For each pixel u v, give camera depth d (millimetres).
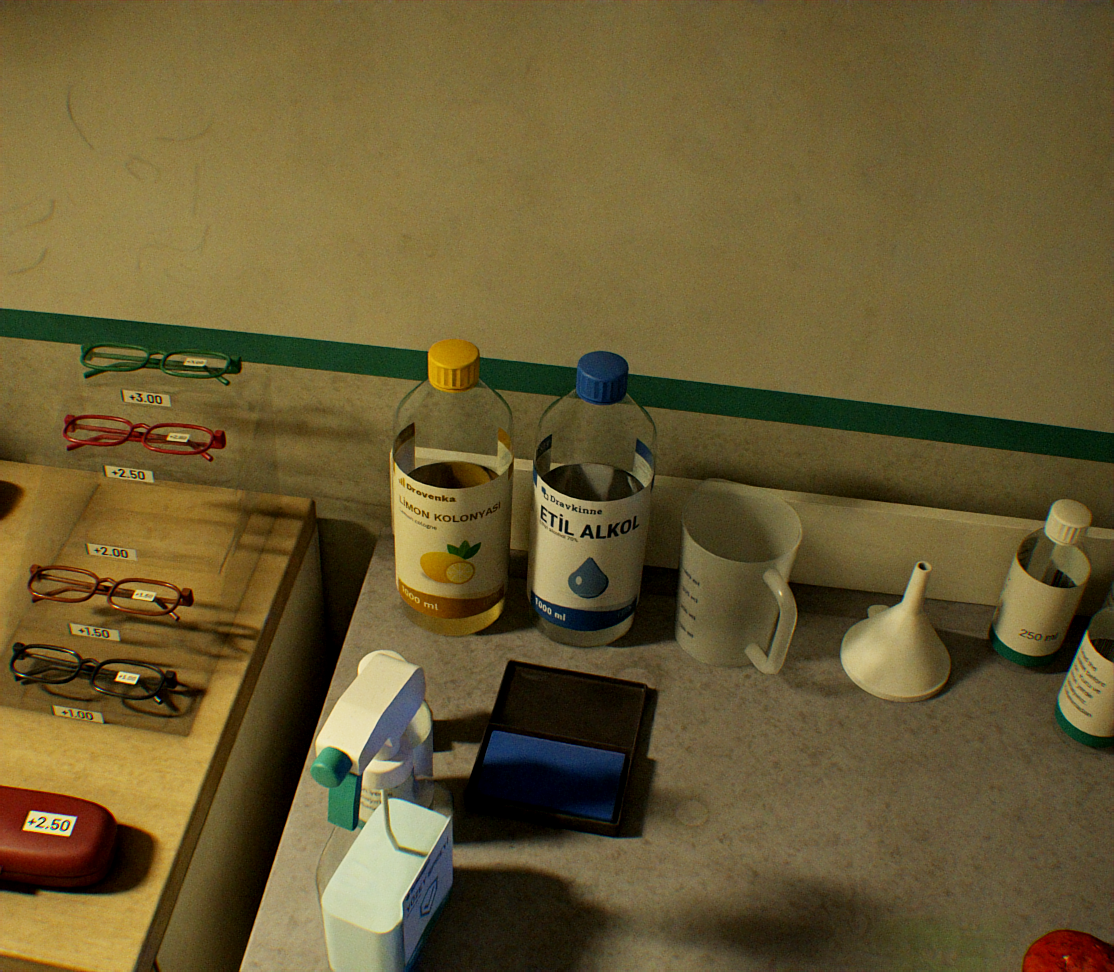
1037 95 909
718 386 1097
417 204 1027
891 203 977
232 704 1013
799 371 1078
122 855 901
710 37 916
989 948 899
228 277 1089
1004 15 877
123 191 1049
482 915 907
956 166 951
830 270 1018
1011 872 948
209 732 989
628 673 1083
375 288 1079
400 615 1120
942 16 884
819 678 1088
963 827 978
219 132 1007
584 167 991
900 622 1064
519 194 1011
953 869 949
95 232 1076
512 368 1111
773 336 1061
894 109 931
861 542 1133
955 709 1068
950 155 947
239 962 1094
